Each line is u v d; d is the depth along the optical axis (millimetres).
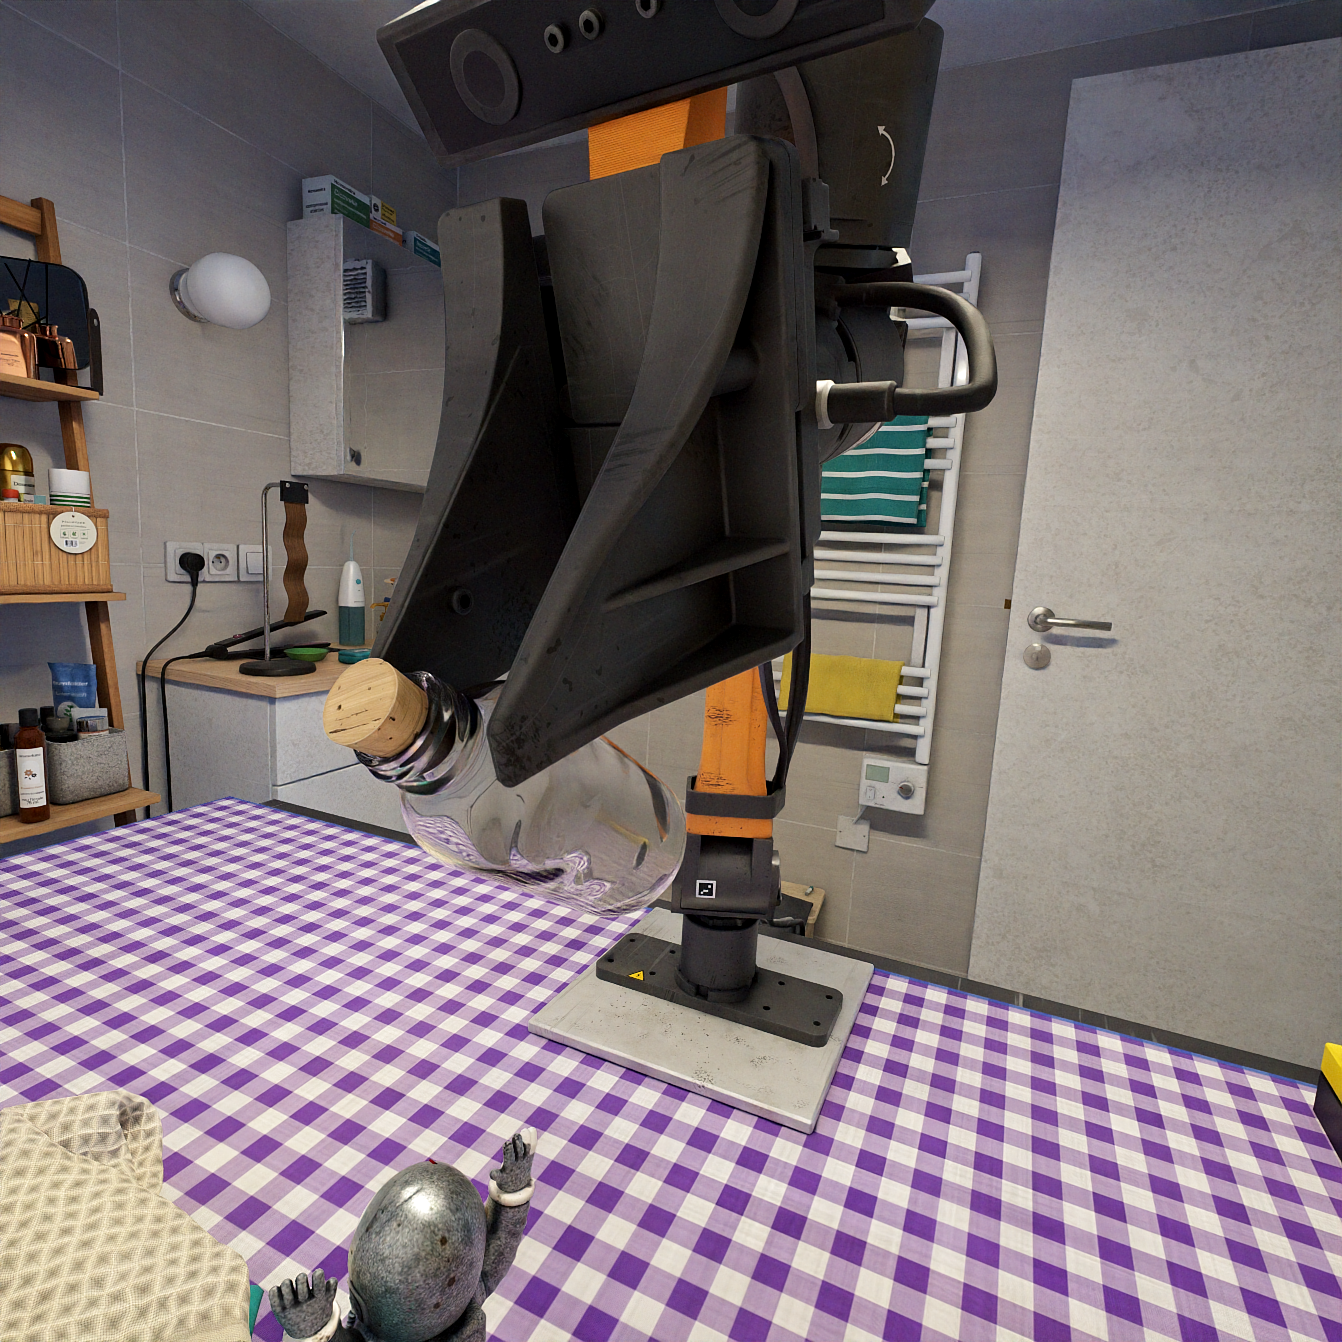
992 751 1773
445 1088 513
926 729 1743
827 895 1974
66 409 1284
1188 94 1362
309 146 1748
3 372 1159
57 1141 407
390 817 1672
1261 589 1403
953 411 167
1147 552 1463
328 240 1670
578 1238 406
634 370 175
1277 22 1432
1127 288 1428
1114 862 1544
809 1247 409
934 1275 396
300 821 982
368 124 1890
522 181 2110
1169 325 1410
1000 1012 639
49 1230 348
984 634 1753
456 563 161
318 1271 243
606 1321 363
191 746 1483
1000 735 1598
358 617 2027
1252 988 1479
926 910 1875
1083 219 1442
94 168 1363
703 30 148
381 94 1871
